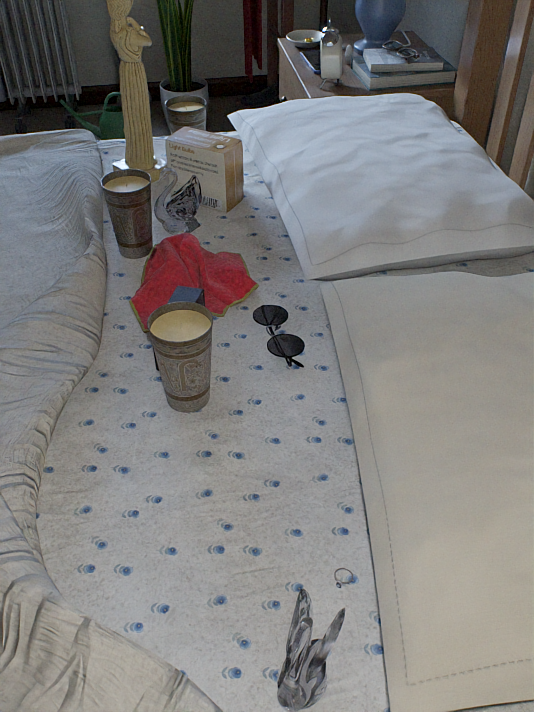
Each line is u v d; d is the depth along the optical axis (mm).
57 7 2976
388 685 609
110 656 600
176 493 841
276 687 670
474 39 1551
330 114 1363
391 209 1125
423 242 1102
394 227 1109
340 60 1686
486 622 607
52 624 613
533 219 1145
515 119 1593
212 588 748
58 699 593
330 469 868
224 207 1322
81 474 863
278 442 901
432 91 1742
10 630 636
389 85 1740
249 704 658
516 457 717
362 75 1772
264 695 664
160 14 2727
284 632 711
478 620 609
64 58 2989
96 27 3051
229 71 3264
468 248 1117
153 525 807
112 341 1051
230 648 698
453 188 1149
